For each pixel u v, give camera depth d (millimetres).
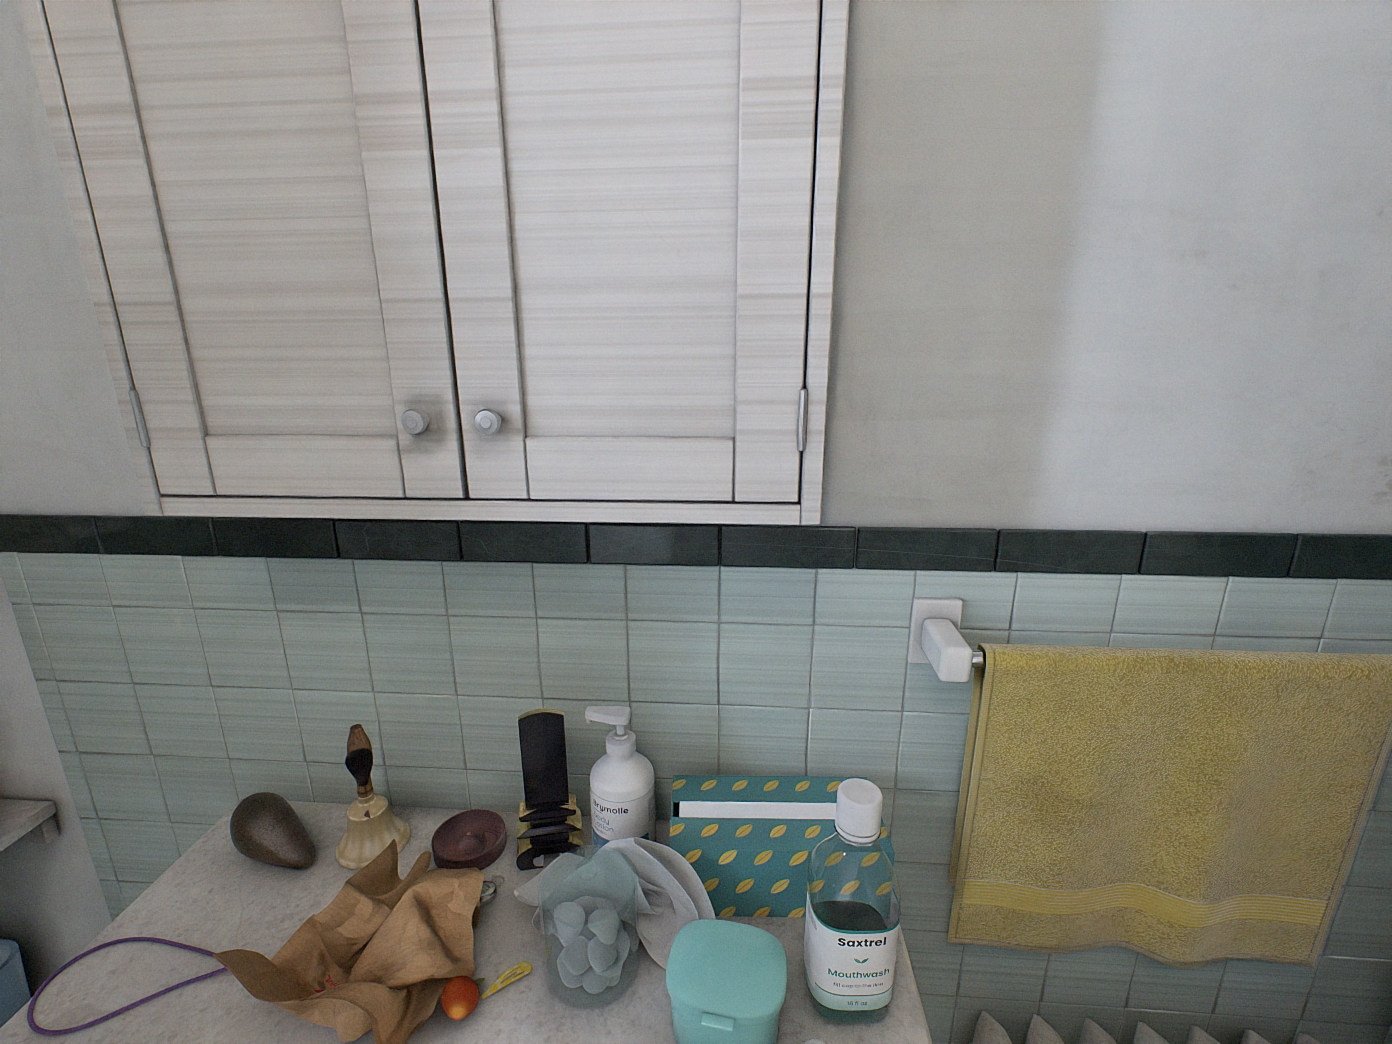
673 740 826
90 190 533
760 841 680
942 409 693
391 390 566
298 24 493
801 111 477
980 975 891
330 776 885
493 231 517
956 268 654
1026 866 734
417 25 485
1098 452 693
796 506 561
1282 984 856
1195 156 611
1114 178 621
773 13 462
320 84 503
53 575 831
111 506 803
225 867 762
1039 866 730
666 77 483
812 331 519
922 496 721
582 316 536
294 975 620
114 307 561
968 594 742
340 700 849
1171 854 717
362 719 855
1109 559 715
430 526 767
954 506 721
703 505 567
